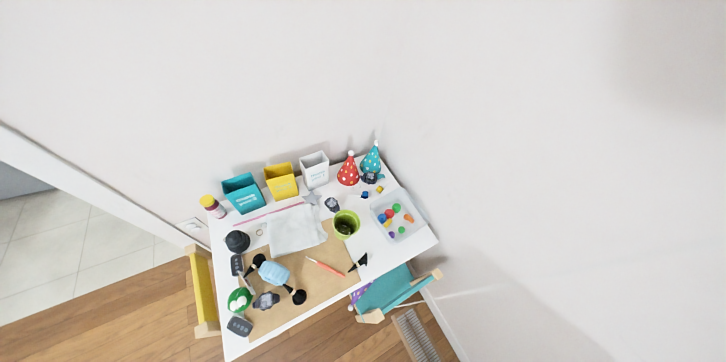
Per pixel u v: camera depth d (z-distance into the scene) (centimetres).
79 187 52.0
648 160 29.8
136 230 114.2
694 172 26.8
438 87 58.5
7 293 93.5
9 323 88.0
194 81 46.9
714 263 27.6
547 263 47.1
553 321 50.3
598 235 37.5
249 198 68.9
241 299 54.5
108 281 99.8
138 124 48.3
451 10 48.2
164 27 38.3
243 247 64.2
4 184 109.6
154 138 52.3
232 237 60.7
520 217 49.3
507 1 38.4
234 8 40.6
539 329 54.4
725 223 26.0
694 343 31.4
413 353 95.2
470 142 54.9
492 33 42.3
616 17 28.3
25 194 119.4
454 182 64.6
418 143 74.0
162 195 66.6
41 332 87.4
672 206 29.2
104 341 87.7
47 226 110.9
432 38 55.1
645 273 33.7
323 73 59.7
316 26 49.6
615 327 39.6
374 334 98.3
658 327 34.4
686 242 29.1
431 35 55.1
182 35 40.2
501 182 50.8
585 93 33.3
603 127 32.7
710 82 24.0
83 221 114.1
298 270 65.3
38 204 116.9
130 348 87.3
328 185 85.1
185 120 52.4
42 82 36.6
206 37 42.0
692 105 25.5
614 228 35.3
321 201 80.5
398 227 75.6
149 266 105.0
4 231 107.5
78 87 39.1
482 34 44.0
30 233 108.2
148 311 94.8
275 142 71.2
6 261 100.3
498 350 71.2
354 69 63.4
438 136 64.4
